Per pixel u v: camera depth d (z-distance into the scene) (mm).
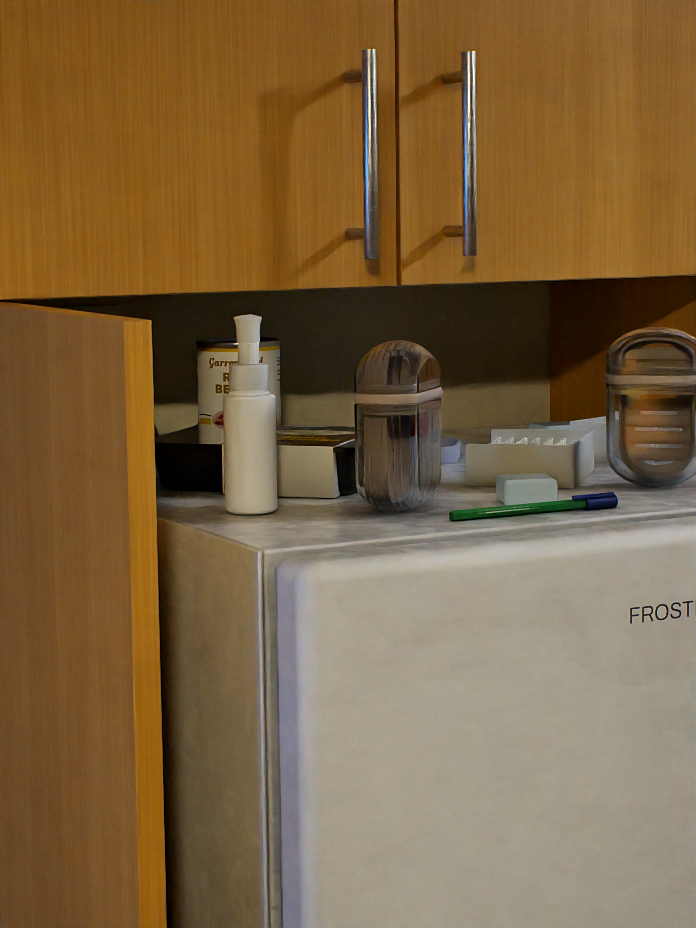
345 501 1663
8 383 1592
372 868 1427
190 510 1627
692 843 1550
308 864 1410
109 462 1412
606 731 1504
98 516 1438
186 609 1560
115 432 1398
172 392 2062
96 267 1662
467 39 1791
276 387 1898
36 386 1534
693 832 1549
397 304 2165
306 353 2124
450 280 1809
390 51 1759
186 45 1676
